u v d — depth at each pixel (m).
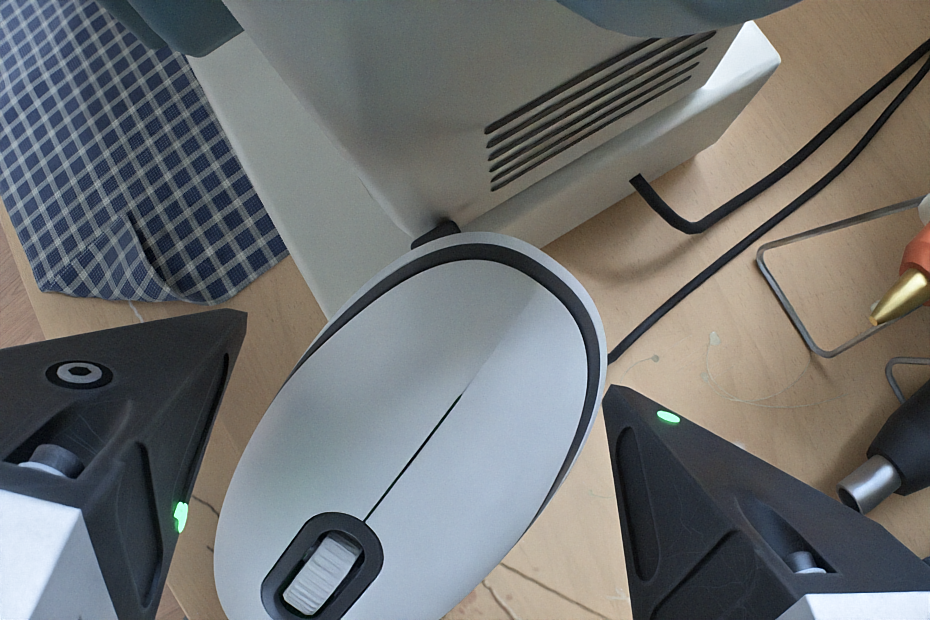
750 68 0.179
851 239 0.262
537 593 0.254
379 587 0.095
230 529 0.102
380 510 0.092
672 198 0.268
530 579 0.255
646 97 0.151
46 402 0.059
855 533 0.077
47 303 0.278
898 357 0.245
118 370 0.071
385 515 0.092
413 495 0.092
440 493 0.092
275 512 0.096
